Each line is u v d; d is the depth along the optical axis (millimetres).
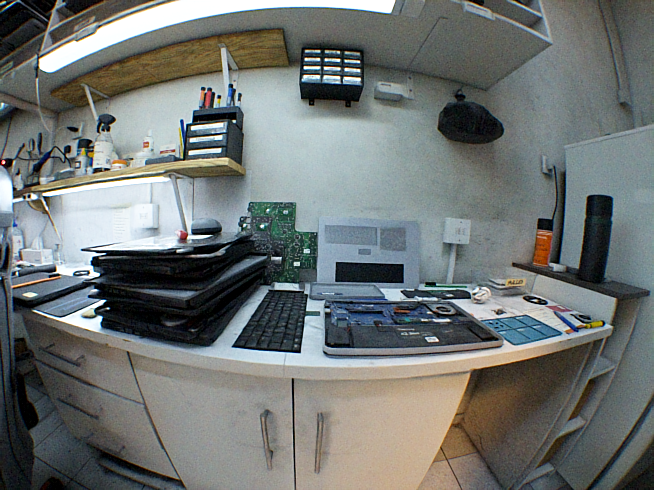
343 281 706
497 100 652
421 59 566
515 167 695
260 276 658
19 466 167
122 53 447
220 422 355
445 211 726
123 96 649
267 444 323
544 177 696
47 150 650
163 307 314
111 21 313
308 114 679
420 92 660
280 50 558
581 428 410
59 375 350
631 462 223
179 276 344
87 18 319
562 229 730
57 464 402
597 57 561
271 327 415
